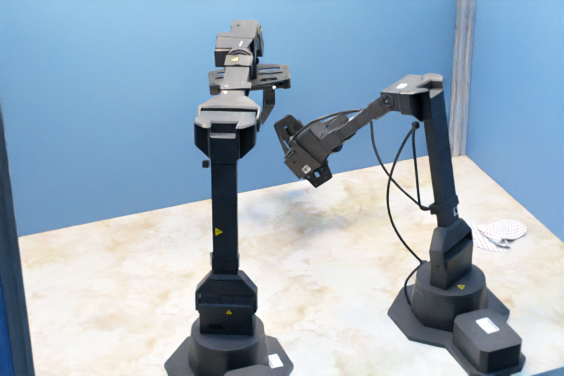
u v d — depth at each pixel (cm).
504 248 254.8
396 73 275.8
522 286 243.8
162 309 238.0
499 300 238.1
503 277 246.4
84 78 249.5
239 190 274.7
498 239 254.3
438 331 229.9
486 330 222.3
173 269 249.6
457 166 284.7
